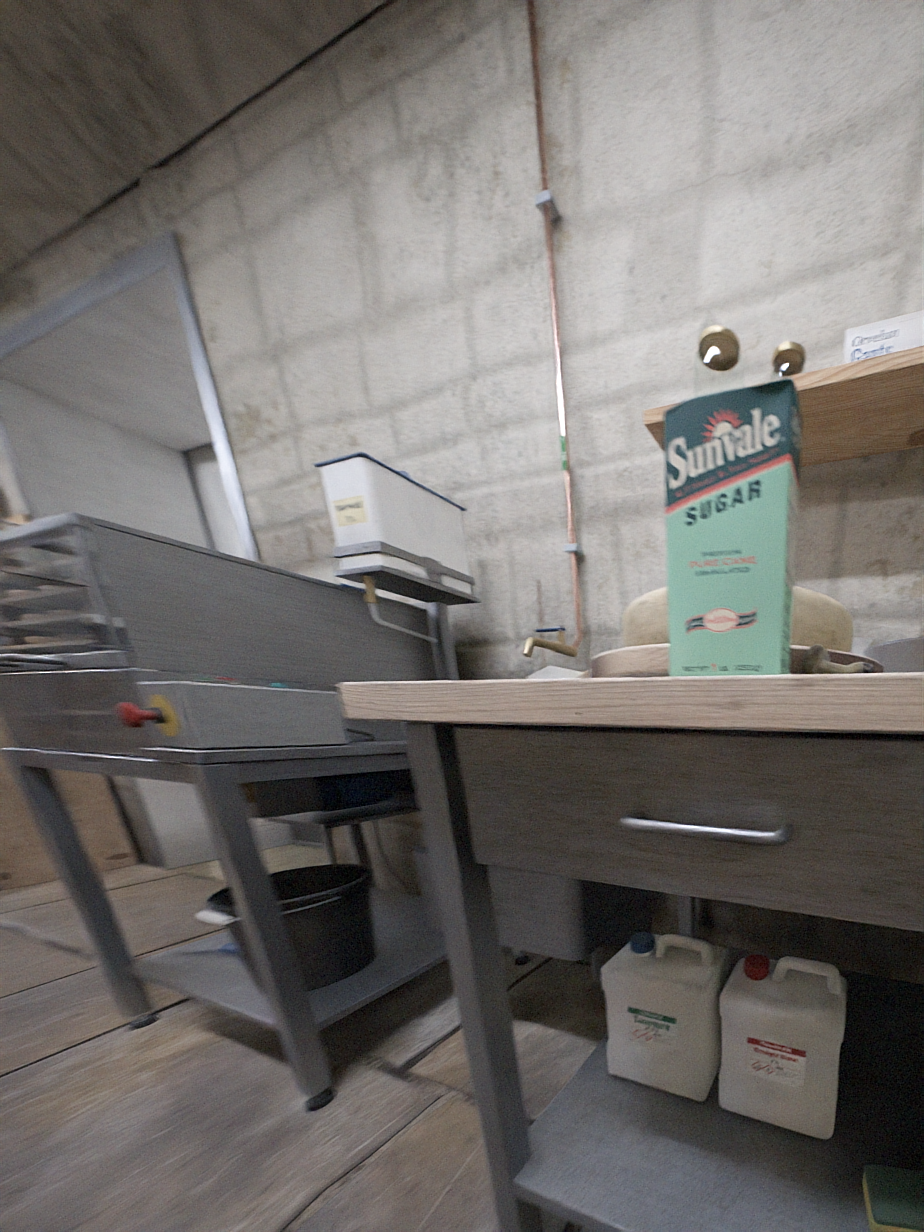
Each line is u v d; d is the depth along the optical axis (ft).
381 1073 3.036
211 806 2.172
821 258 2.457
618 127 2.599
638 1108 2.114
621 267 2.789
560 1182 1.767
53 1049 3.190
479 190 2.937
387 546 2.800
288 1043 2.586
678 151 2.536
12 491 5.661
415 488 2.943
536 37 2.541
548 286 2.959
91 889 3.134
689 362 2.813
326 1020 2.787
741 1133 1.995
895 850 0.929
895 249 2.348
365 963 3.356
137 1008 3.392
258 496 4.298
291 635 2.767
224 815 2.205
